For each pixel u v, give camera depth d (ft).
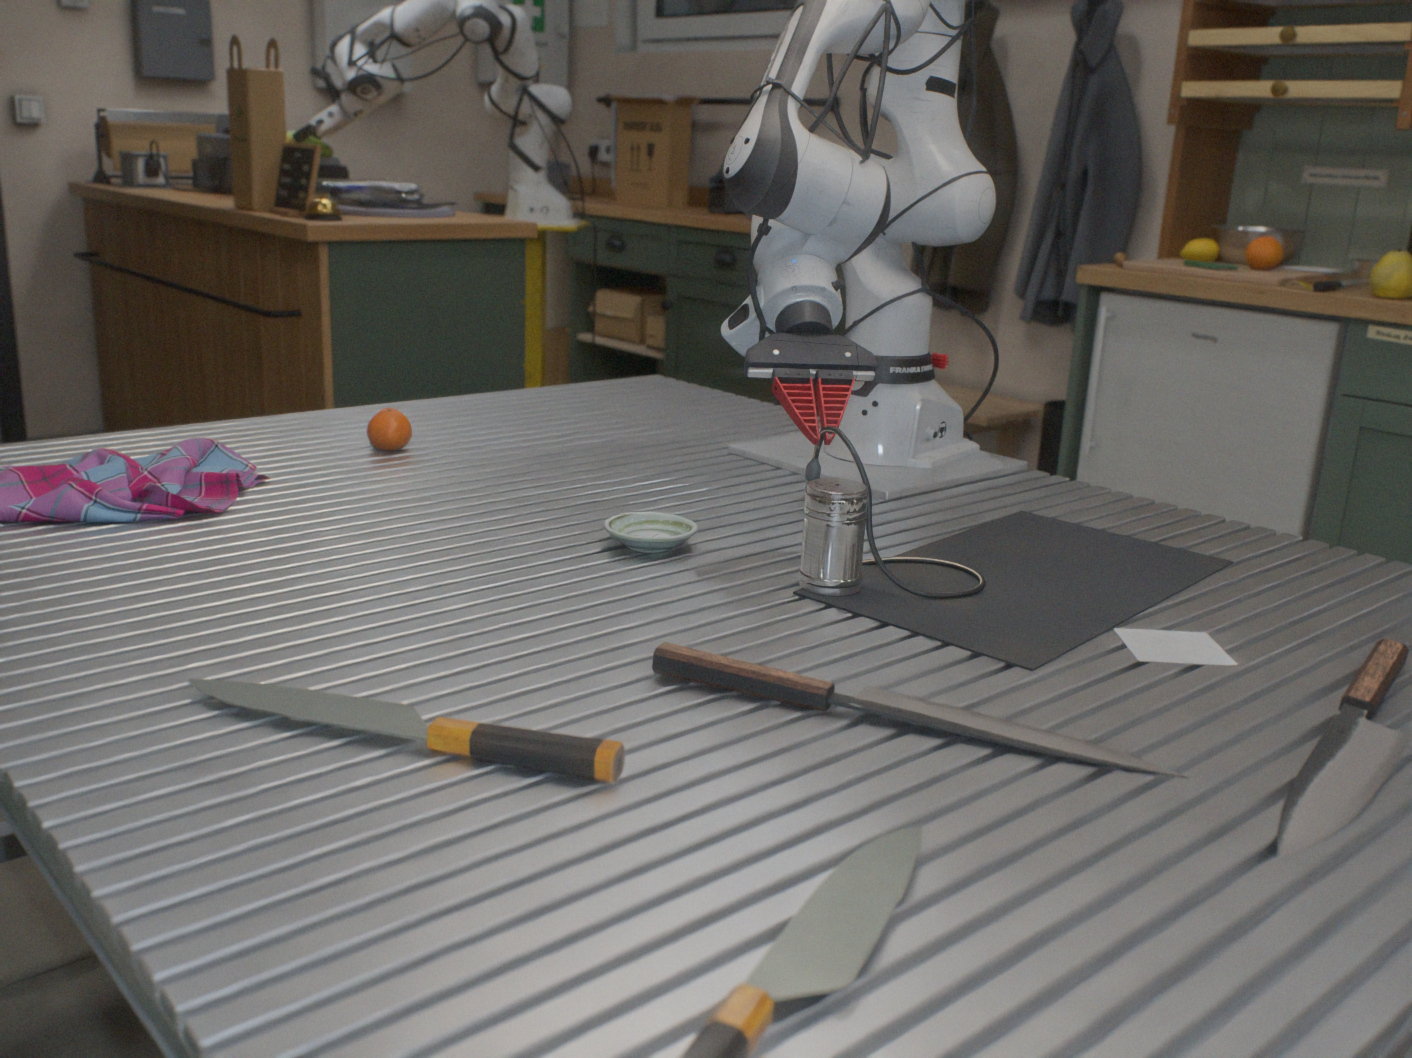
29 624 3.529
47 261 14.192
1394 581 4.502
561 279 16.597
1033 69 12.155
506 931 2.271
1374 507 8.534
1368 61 9.902
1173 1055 2.084
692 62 15.667
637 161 15.444
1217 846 2.658
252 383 11.203
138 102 14.399
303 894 2.377
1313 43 9.062
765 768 2.903
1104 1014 2.125
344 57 11.836
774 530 4.683
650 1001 2.149
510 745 2.831
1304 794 2.861
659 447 5.856
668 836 2.603
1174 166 10.275
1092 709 3.313
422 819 2.640
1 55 13.438
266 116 10.550
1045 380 12.584
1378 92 8.773
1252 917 2.443
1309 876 2.592
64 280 14.350
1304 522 8.943
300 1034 1.992
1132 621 3.974
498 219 11.010
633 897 2.389
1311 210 10.393
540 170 12.464
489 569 4.134
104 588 3.832
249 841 2.518
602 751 2.783
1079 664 3.622
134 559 4.080
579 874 2.456
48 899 6.458
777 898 2.406
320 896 2.350
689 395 7.074
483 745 2.851
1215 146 10.519
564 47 17.159
